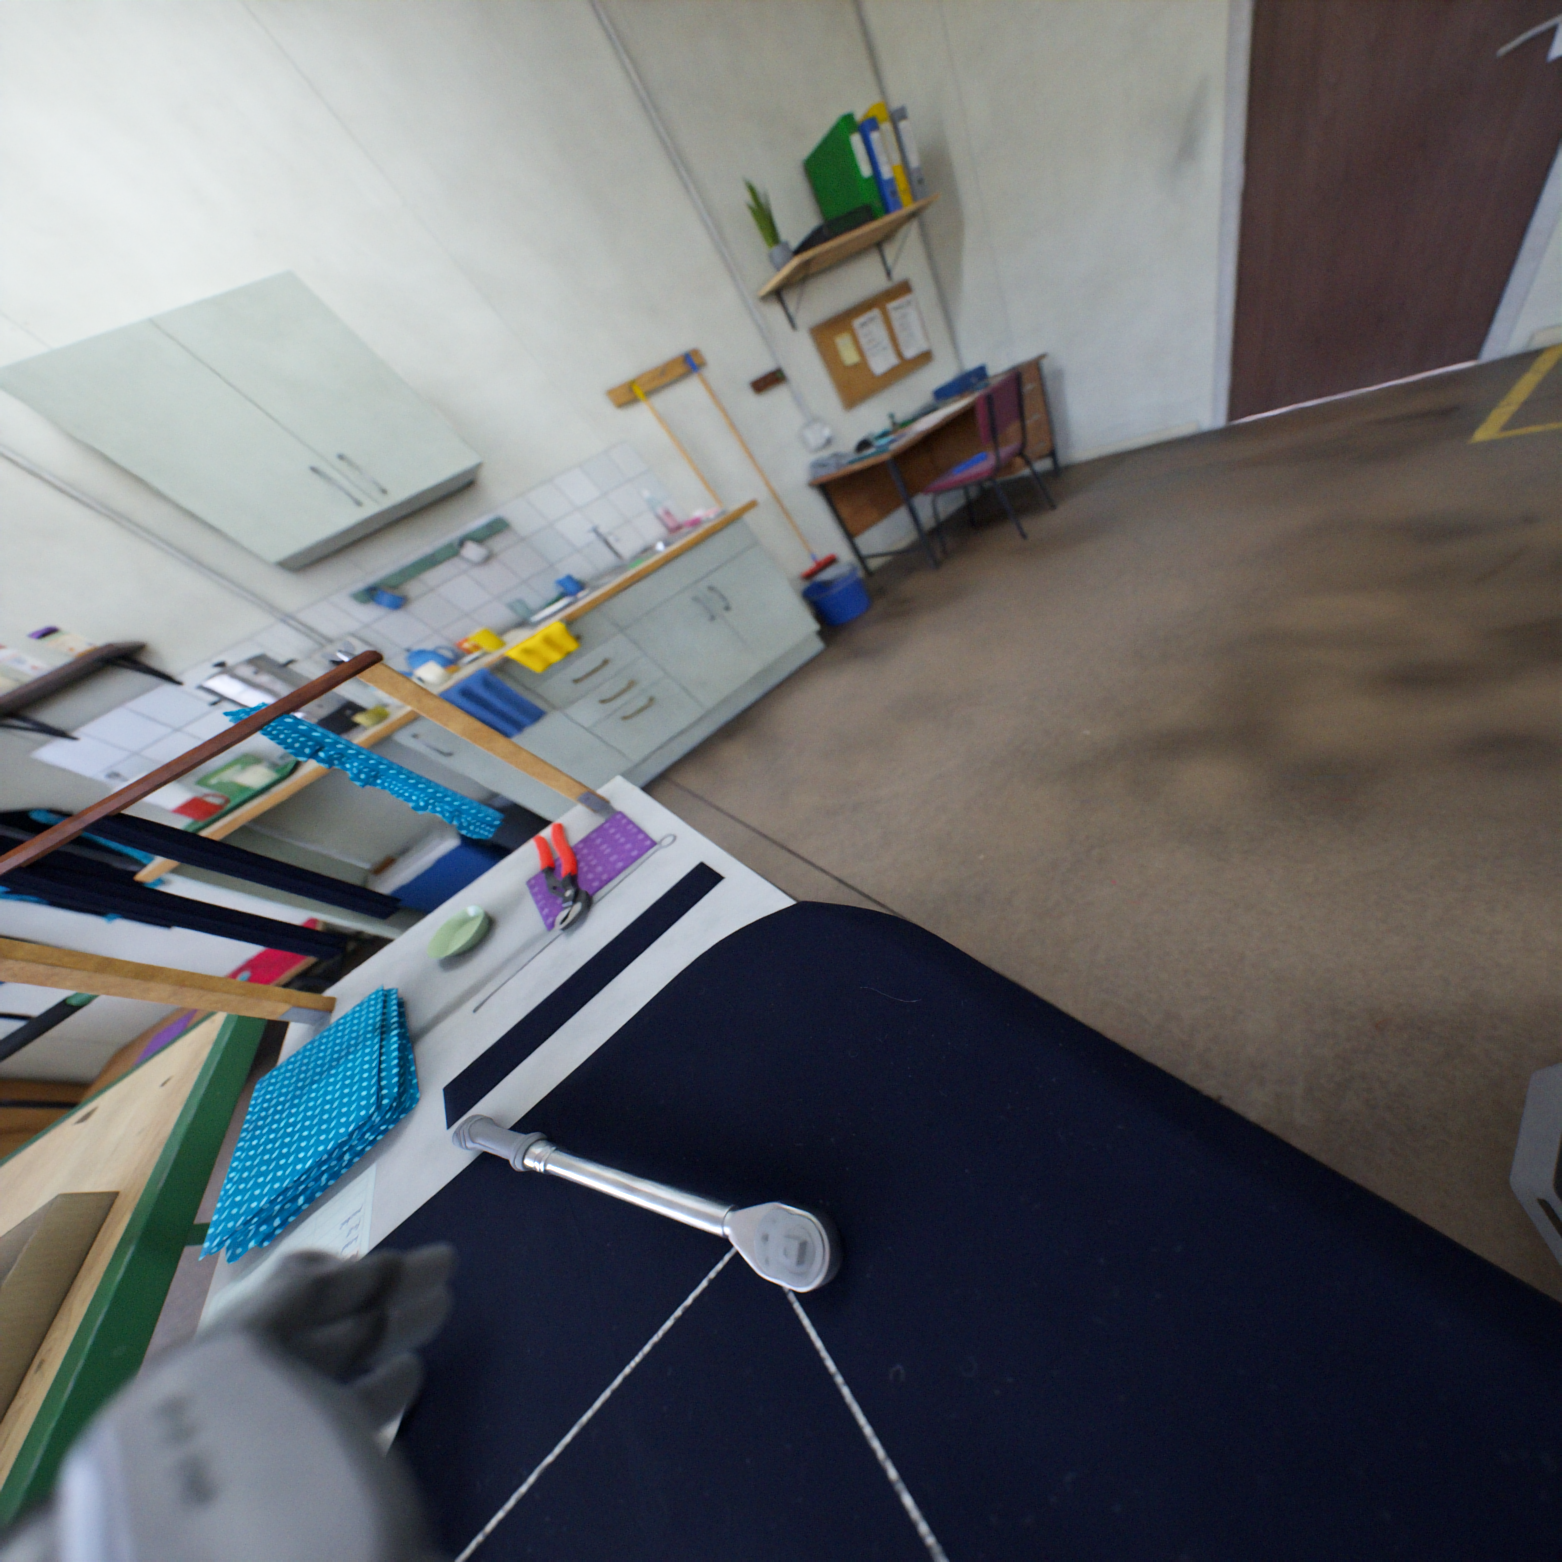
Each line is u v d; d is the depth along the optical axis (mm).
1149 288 2256
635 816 667
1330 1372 167
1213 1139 218
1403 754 950
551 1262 295
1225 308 2175
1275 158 1802
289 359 1367
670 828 606
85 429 1228
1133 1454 171
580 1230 301
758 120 1998
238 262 1432
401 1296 118
